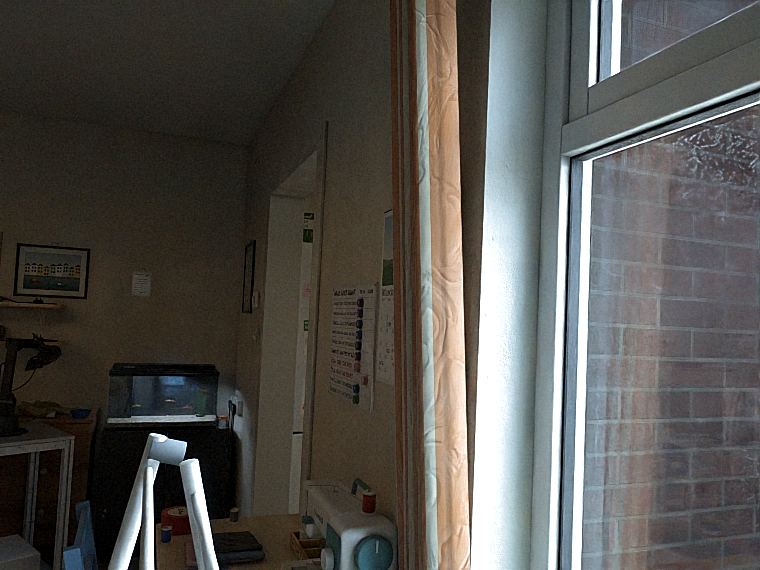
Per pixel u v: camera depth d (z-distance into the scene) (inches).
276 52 102.23
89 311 144.46
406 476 42.99
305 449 82.89
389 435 56.58
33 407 127.82
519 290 43.66
